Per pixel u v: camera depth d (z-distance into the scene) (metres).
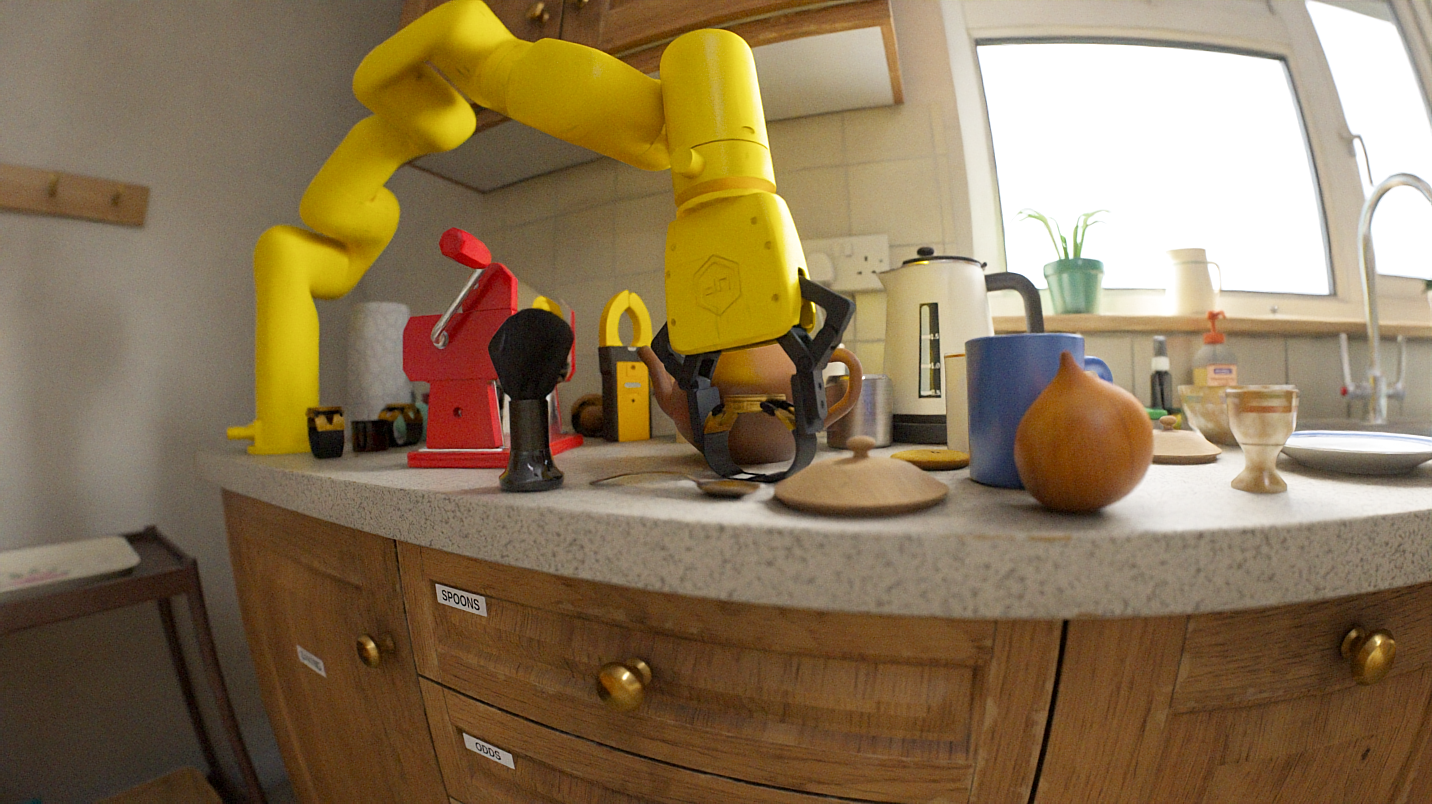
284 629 0.520
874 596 0.229
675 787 0.317
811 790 0.284
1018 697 0.242
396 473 0.412
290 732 0.562
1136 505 0.232
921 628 0.260
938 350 0.586
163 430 0.770
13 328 0.419
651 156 0.415
